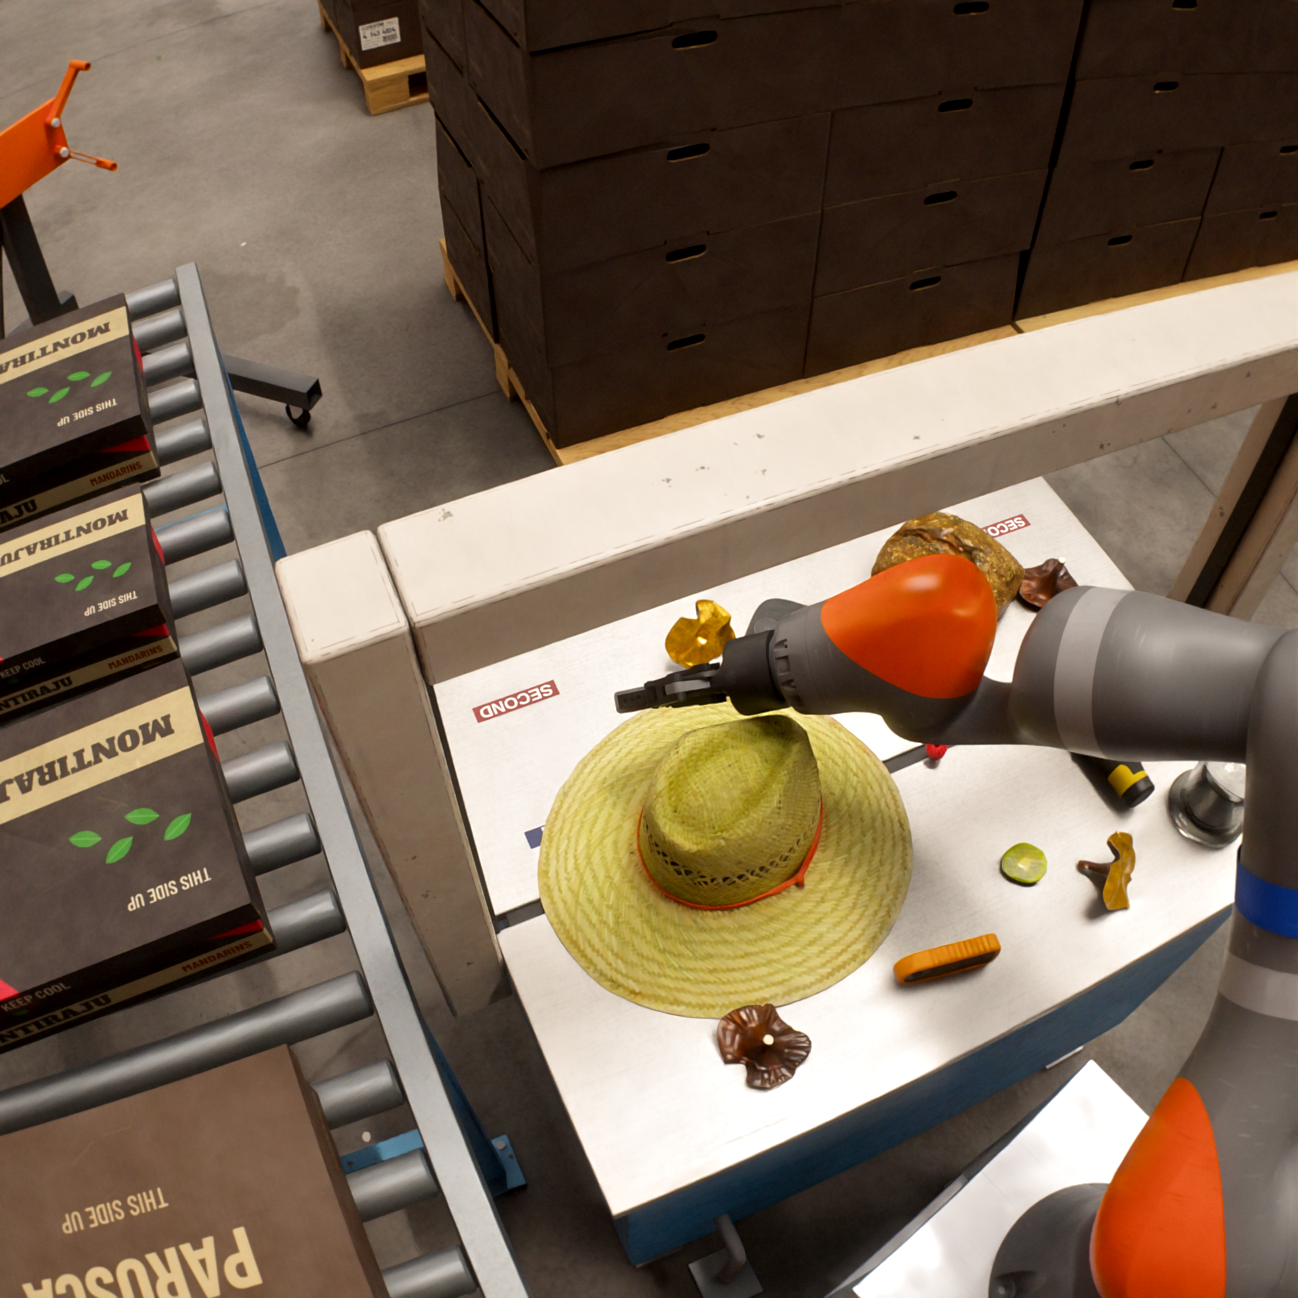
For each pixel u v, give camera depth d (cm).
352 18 345.0
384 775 80.3
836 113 206.6
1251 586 123.3
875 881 117.6
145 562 129.8
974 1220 112.7
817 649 102.9
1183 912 116.6
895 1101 126.2
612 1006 111.9
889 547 138.3
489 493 75.6
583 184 198.2
